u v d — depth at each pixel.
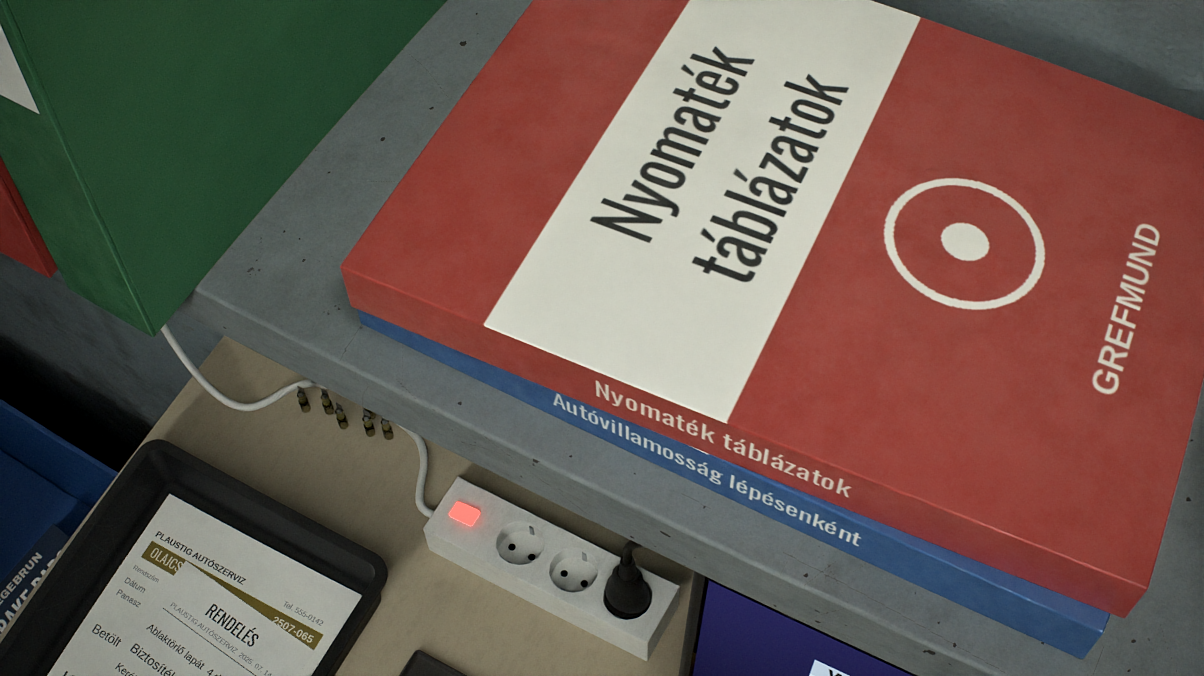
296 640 1.131
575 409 0.502
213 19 0.488
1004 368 0.467
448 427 0.524
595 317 0.480
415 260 0.494
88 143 0.453
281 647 1.128
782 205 0.507
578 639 1.138
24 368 1.865
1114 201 0.508
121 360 1.590
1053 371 0.466
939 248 0.496
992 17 0.596
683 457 0.489
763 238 0.498
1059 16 0.576
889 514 0.455
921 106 0.534
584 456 0.507
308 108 0.572
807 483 0.464
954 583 0.462
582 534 1.192
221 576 1.164
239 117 0.529
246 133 0.538
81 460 1.611
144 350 1.516
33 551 1.652
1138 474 0.443
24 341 1.761
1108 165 0.518
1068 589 0.442
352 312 0.543
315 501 1.210
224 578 1.163
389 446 1.241
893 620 0.470
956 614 0.470
